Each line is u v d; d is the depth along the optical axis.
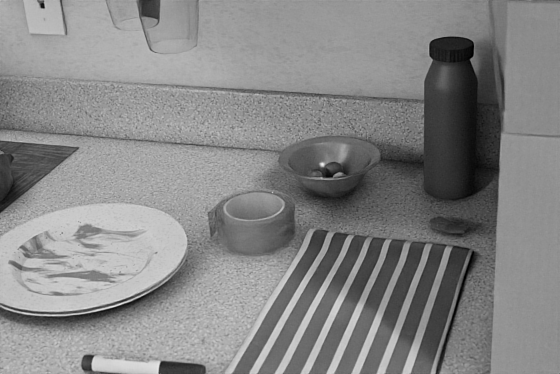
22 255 1.251
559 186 0.830
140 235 1.282
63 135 1.655
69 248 1.271
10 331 1.125
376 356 1.030
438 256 1.201
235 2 1.466
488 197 1.355
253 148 1.551
